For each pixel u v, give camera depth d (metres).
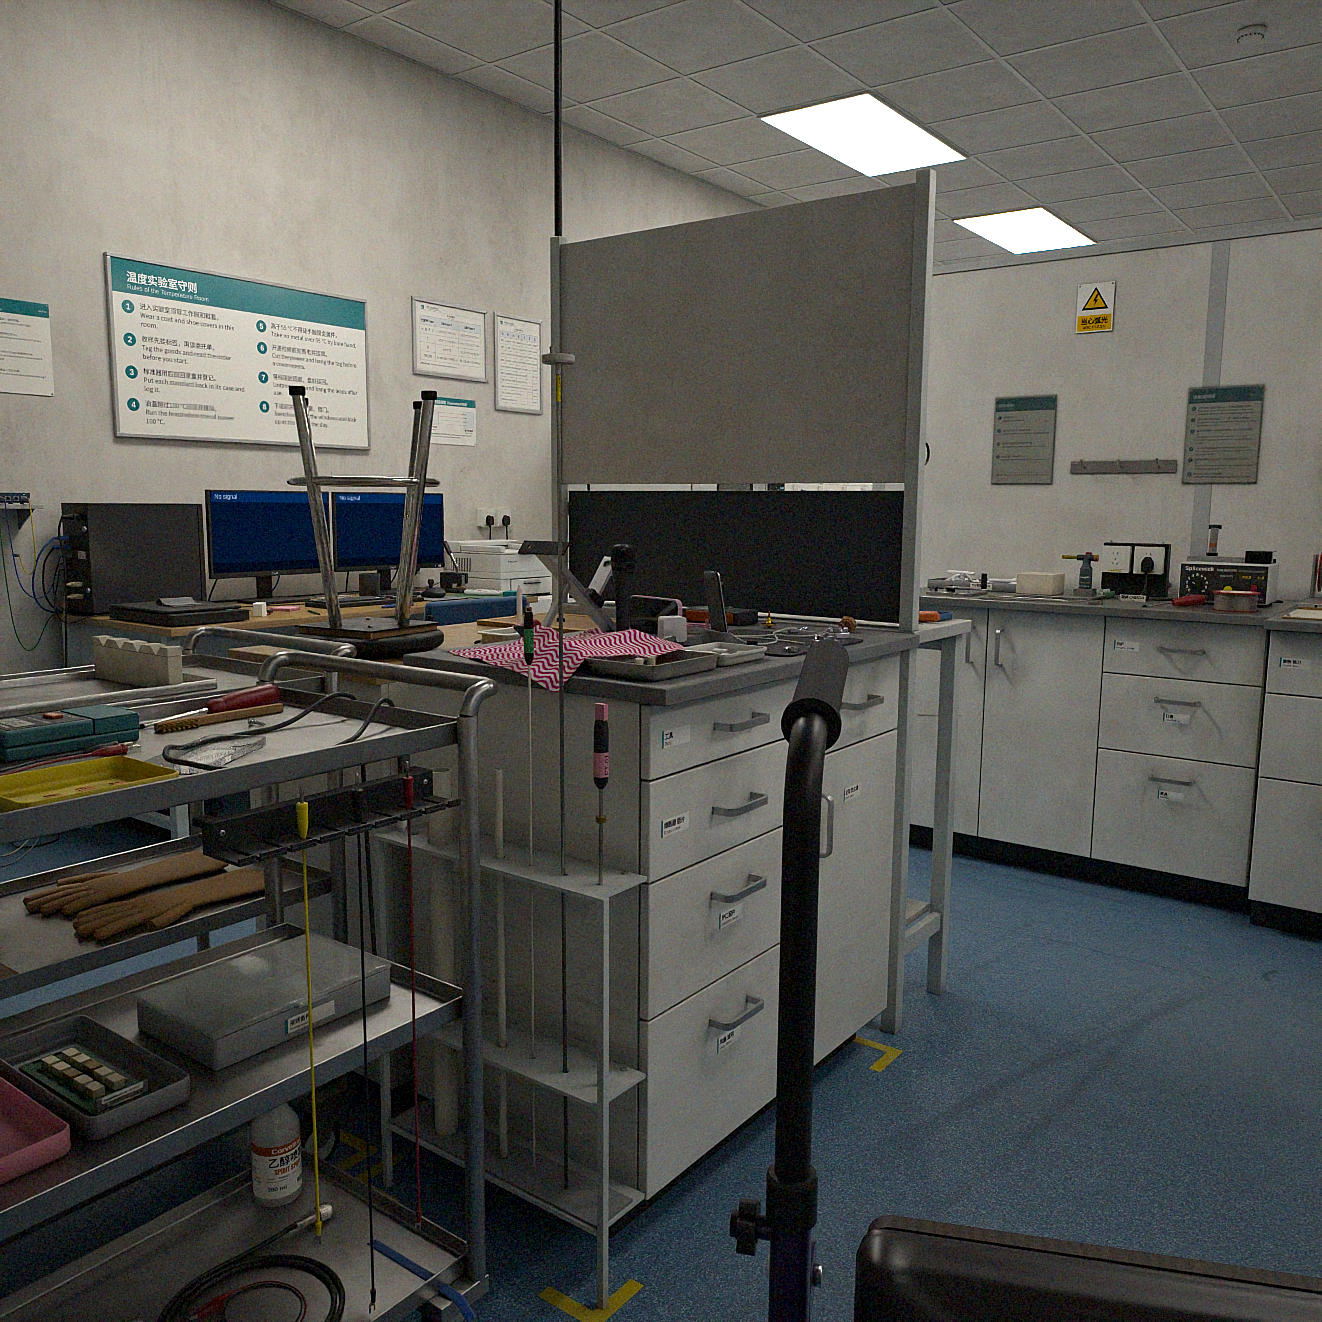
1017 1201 1.834
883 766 2.215
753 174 6.356
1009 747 3.451
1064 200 6.841
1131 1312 0.607
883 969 2.302
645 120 5.475
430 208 4.915
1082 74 4.845
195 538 3.906
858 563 2.358
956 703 2.521
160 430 4.004
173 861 1.936
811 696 0.682
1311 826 2.888
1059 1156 1.962
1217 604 3.120
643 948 1.629
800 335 2.356
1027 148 5.853
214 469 4.202
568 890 1.533
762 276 2.396
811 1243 0.722
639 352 2.613
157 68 3.896
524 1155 1.745
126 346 3.880
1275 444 3.473
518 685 1.713
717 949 1.775
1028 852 3.522
